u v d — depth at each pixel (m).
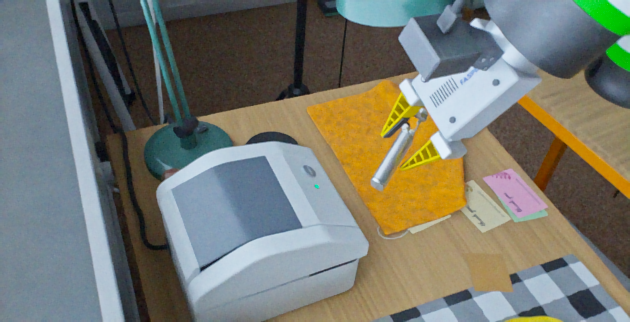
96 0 2.295
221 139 0.900
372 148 0.926
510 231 0.839
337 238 0.657
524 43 0.435
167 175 0.777
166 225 0.701
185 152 0.872
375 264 0.785
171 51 0.782
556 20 0.419
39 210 0.586
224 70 2.253
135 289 1.574
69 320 0.507
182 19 2.472
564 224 0.854
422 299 0.752
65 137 0.658
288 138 0.931
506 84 0.474
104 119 2.022
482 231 0.834
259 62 2.303
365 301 0.745
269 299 0.680
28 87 0.713
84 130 0.669
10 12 0.819
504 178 0.909
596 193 1.923
